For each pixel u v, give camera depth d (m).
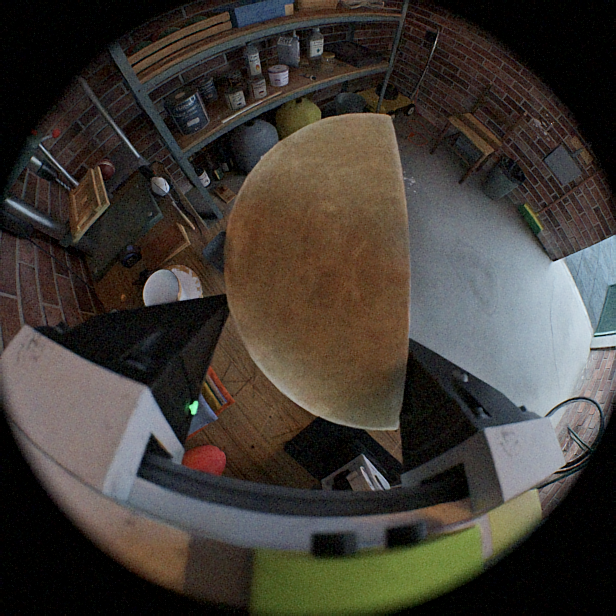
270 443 0.370
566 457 0.759
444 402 0.059
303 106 1.117
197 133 0.813
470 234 1.382
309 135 0.081
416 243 1.366
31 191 0.371
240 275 0.080
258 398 0.385
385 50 1.155
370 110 1.517
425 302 1.301
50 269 0.409
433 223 1.393
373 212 0.079
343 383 0.080
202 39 0.432
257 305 0.080
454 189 1.449
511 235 1.389
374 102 1.449
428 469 0.053
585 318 1.257
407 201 1.420
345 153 0.080
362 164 0.080
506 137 1.020
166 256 0.572
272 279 0.079
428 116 1.563
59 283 0.432
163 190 0.582
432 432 0.059
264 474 0.358
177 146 0.759
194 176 0.970
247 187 0.081
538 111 0.693
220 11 0.380
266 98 0.839
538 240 1.388
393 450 0.364
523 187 1.255
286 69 0.779
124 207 0.605
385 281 0.079
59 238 0.414
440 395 0.061
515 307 1.289
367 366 0.080
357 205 0.079
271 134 1.143
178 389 0.051
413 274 1.331
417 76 1.283
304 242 0.079
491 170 1.439
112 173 0.688
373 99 1.433
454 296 1.306
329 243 0.079
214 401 0.363
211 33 0.415
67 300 0.442
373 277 0.079
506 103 0.873
